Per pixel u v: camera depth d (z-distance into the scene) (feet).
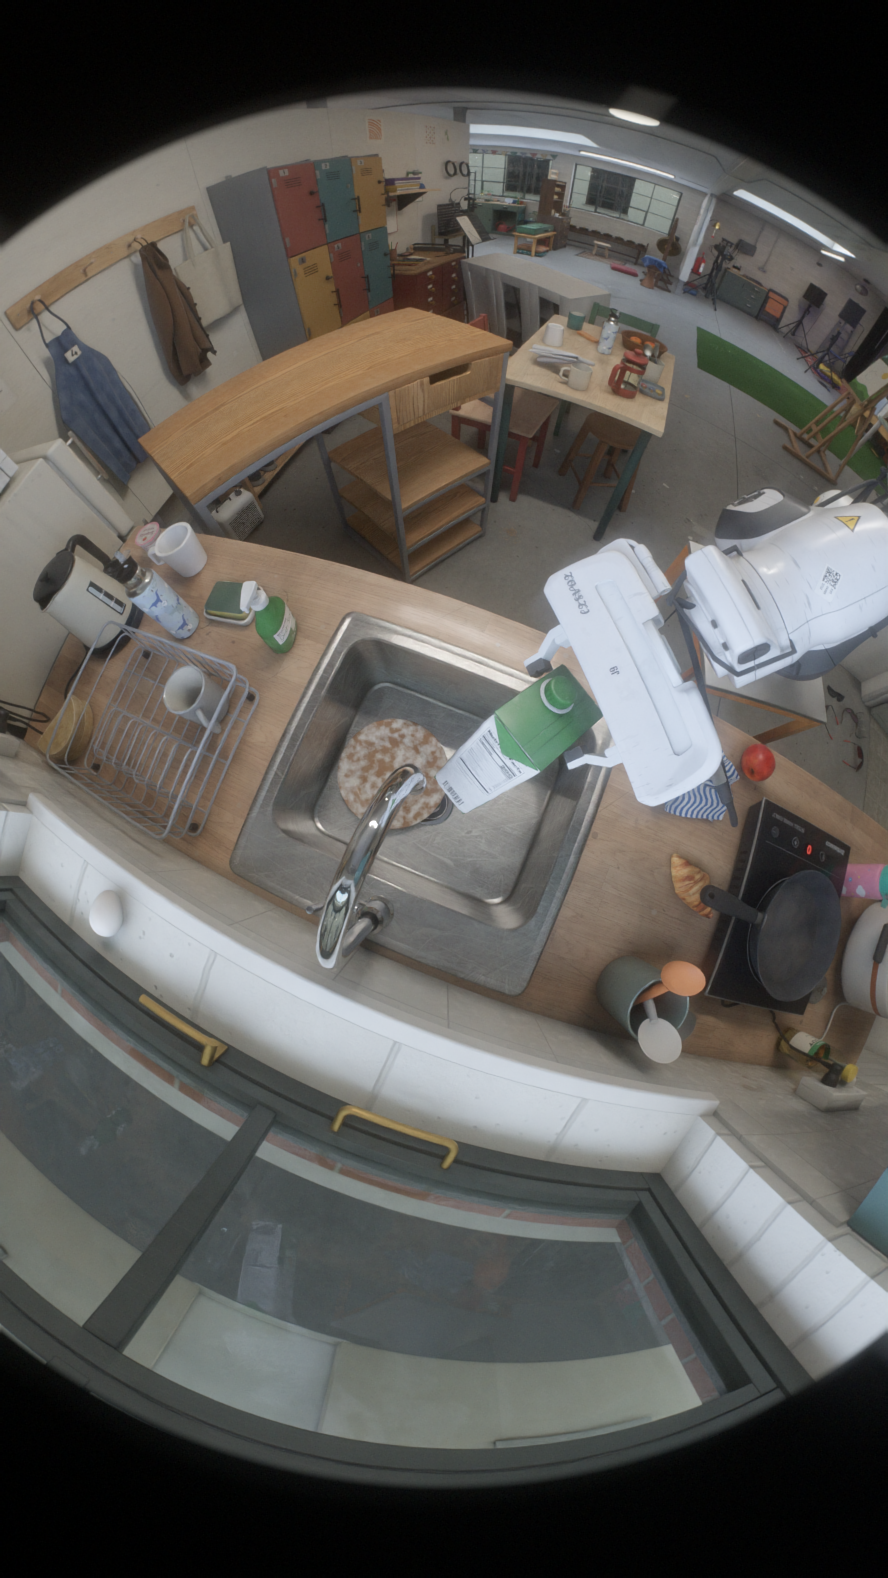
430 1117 1.206
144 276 1.294
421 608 2.295
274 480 5.905
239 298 2.762
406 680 2.673
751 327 8.467
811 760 5.237
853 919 2.031
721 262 5.317
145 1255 0.312
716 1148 0.979
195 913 1.329
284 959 1.346
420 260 3.797
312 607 2.300
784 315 7.695
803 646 0.653
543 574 5.589
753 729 5.293
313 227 1.872
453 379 2.662
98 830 1.648
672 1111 1.193
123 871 1.320
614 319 2.904
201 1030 1.220
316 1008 1.262
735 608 0.570
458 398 2.925
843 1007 1.938
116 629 2.153
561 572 0.970
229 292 2.526
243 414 2.322
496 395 3.170
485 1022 1.648
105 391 2.346
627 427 4.414
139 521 4.407
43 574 1.521
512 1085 1.225
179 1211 0.483
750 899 1.885
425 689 2.694
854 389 3.543
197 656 2.264
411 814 2.645
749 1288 0.362
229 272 2.182
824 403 7.352
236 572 2.346
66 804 1.677
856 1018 1.916
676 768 0.876
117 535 2.384
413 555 5.394
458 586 5.550
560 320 3.721
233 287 2.492
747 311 8.781
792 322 7.811
